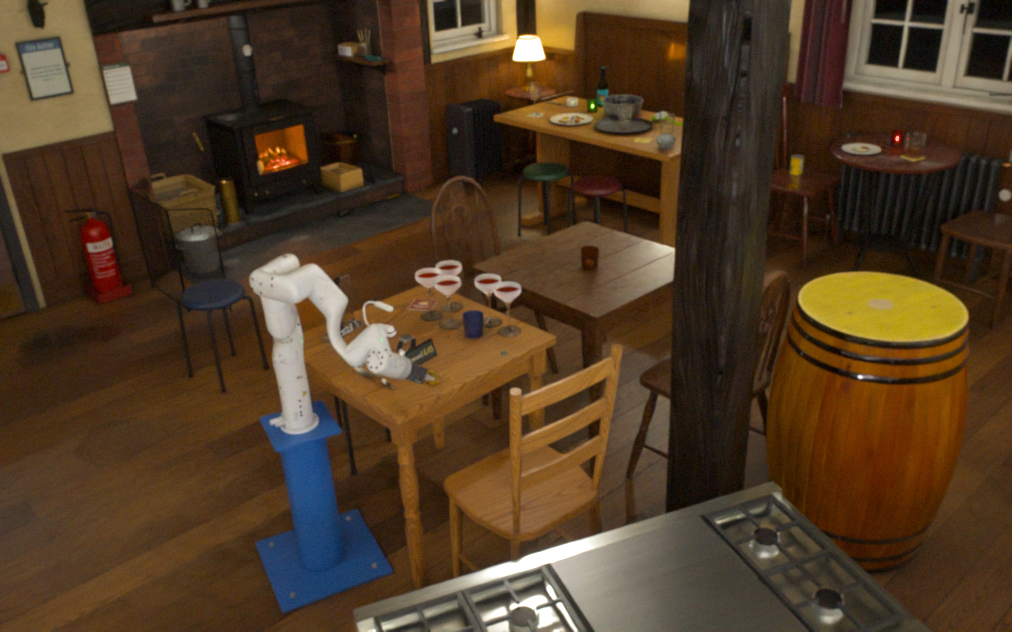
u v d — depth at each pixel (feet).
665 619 6.613
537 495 9.272
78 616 10.079
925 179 16.919
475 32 22.938
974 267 16.672
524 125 18.917
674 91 20.663
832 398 9.282
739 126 7.216
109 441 13.196
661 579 6.980
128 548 11.070
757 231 7.887
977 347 14.610
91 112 16.959
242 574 10.576
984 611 9.601
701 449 8.754
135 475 12.419
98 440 13.231
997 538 10.596
